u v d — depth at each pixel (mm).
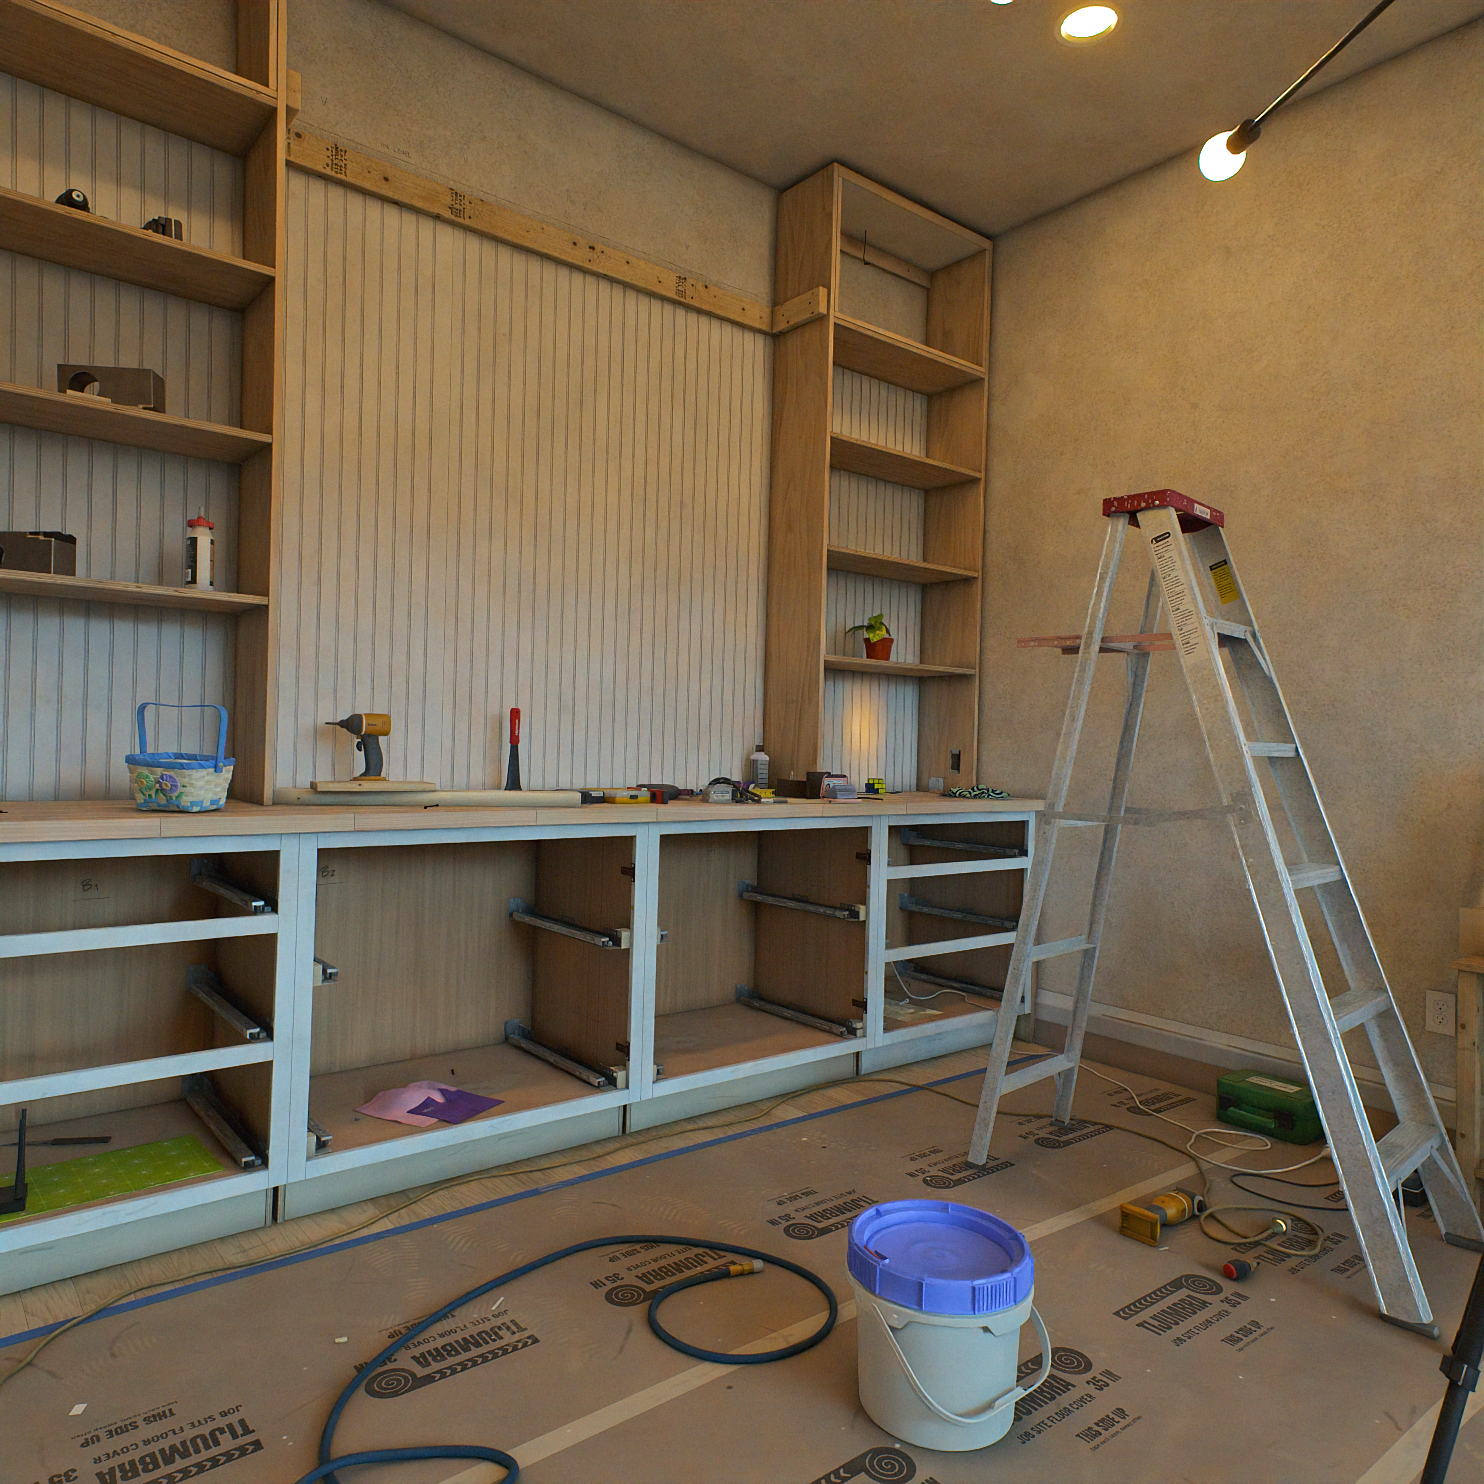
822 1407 1781
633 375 3566
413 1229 2373
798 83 3327
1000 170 3789
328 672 2955
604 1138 2922
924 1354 1681
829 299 3721
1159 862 3659
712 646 3796
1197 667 2469
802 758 3774
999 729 4189
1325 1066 2225
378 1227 2381
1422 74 3114
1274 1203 2652
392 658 3066
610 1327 2001
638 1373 1861
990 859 4138
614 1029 2979
